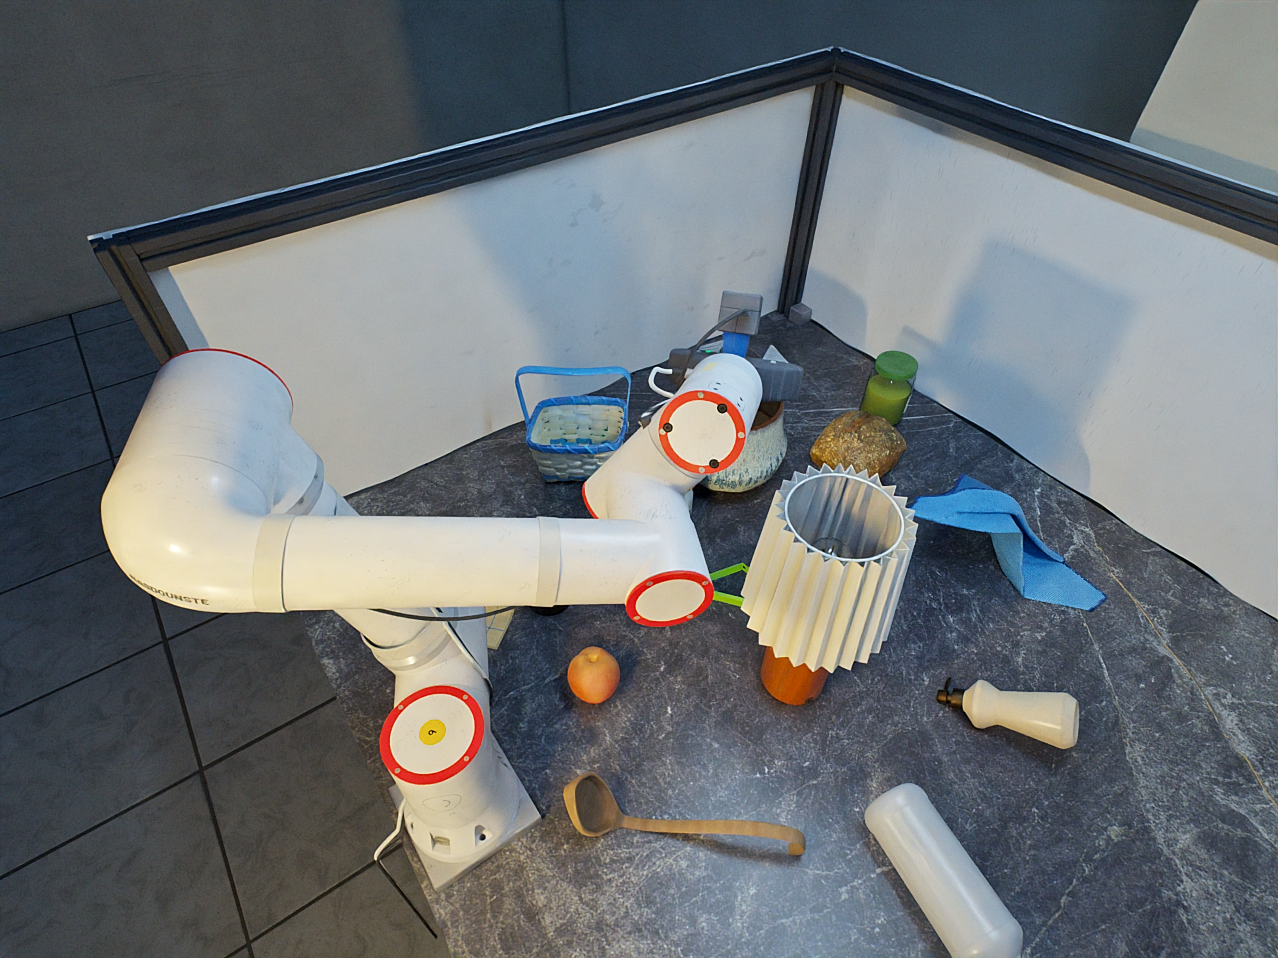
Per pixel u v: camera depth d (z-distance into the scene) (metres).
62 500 2.512
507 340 1.393
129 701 2.000
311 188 1.008
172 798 1.822
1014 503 1.185
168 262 0.938
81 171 3.007
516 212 1.236
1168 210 1.085
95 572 2.300
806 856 0.953
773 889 0.927
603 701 1.102
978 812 0.991
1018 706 1.012
